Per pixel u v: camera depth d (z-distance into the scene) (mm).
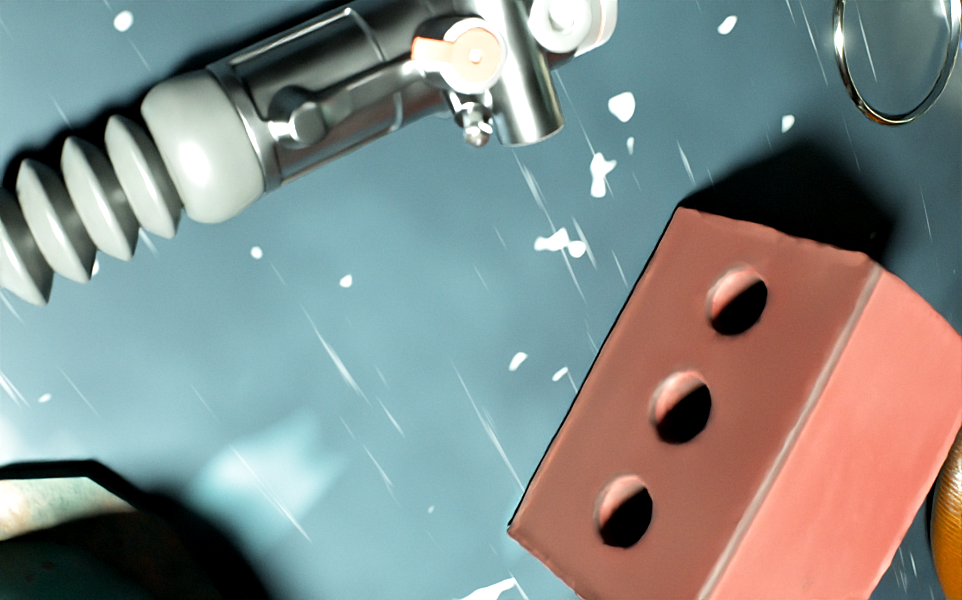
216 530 165
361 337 170
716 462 165
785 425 157
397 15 138
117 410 151
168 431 156
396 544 185
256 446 165
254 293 158
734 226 184
